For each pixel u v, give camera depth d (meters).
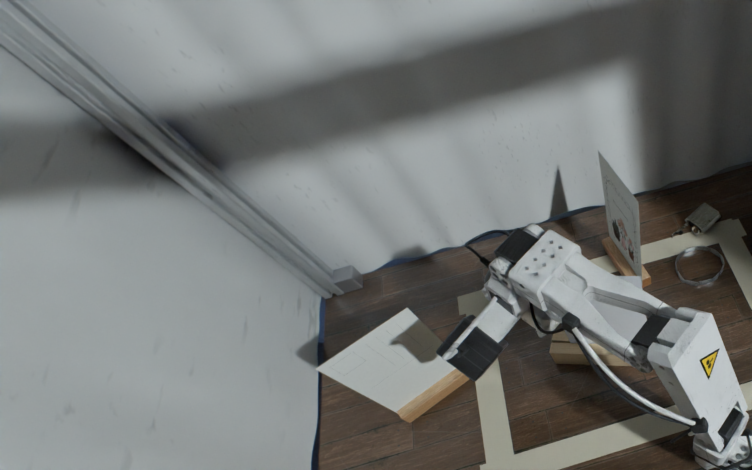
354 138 0.524
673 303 0.615
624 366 0.579
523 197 0.657
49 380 0.330
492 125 0.553
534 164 0.619
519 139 0.580
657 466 0.518
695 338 0.304
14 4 0.351
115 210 0.412
